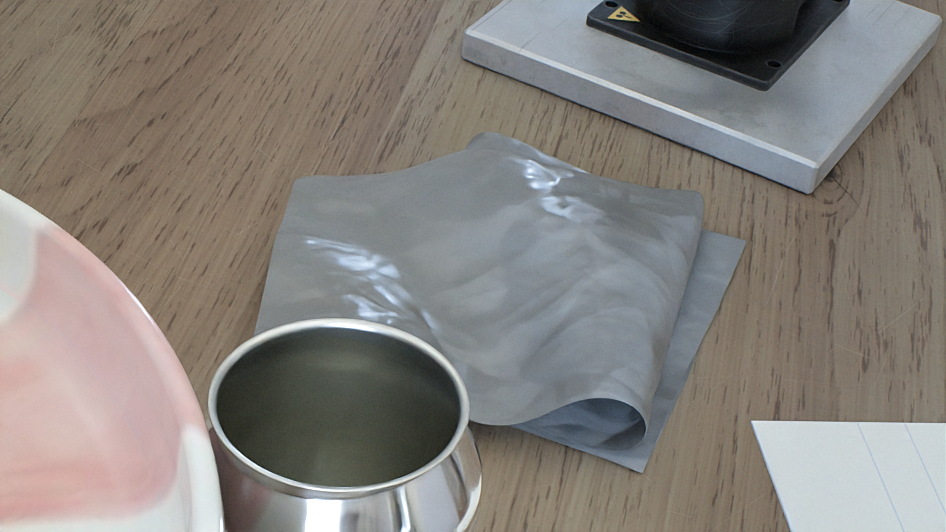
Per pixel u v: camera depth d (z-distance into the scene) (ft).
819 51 2.392
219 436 1.283
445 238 2.028
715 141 2.251
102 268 1.335
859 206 2.202
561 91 2.352
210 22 2.480
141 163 2.217
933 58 2.487
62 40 2.432
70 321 1.374
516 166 2.092
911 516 1.785
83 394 1.341
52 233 1.368
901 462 1.845
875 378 1.954
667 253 1.976
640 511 1.788
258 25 2.478
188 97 2.333
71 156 2.224
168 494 1.241
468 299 1.967
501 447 1.852
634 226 2.007
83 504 1.259
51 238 1.367
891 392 1.937
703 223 2.161
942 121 2.361
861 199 2.214
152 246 2.090
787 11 2.340
